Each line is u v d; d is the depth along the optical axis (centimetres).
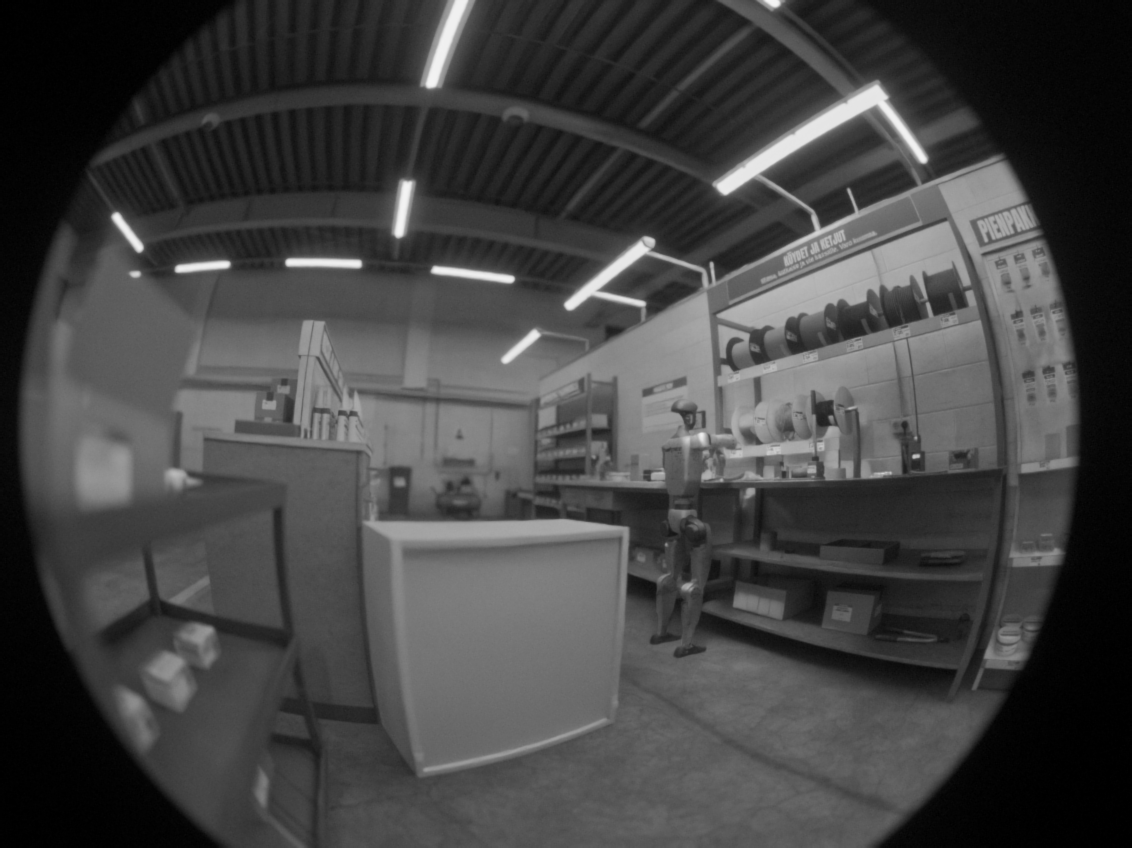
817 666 146.4
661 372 388.2
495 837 62.8
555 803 80.6
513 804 79.4
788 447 199.8
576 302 409.7
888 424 172.7
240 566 105.7
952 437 129.0
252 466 111.6
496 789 86.6
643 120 455.9
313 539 117.1
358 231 772.4
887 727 72.4
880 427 178.2
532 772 97.5
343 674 113.8
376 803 68.2
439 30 213.9
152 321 28.8
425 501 962.5
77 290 393.1
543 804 80.0
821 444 178.4
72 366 14.6
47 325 10.2
